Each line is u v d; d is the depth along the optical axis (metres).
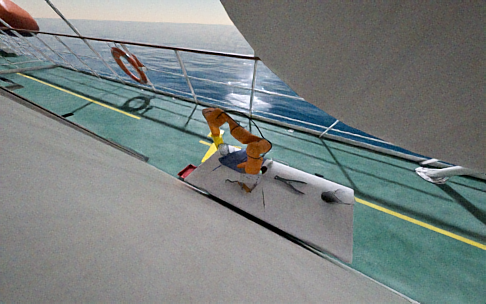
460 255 0.920
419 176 1.410
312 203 0.625
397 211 1.131
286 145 1.717
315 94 0.061
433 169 1.368
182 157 1.515
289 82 0.066
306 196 0.650
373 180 1.357
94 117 2.078
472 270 0.863
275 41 0.056
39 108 0.668
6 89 0.568
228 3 0.057
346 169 1.453
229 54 1.372
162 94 2.807
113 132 1.815
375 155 1.627
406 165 1.520
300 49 0.052
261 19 0.053
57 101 2.440
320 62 0.051
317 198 0.644
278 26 0.051
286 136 1.857
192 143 1.695
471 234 1.018
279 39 0.054
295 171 0.761
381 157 1.604
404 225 1.051
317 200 0.637
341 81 0.051
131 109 2.298
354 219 1.074
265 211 0.593
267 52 0.061
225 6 0.059
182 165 1.430
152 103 2.487
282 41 0.054
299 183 0.703
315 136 1.876
